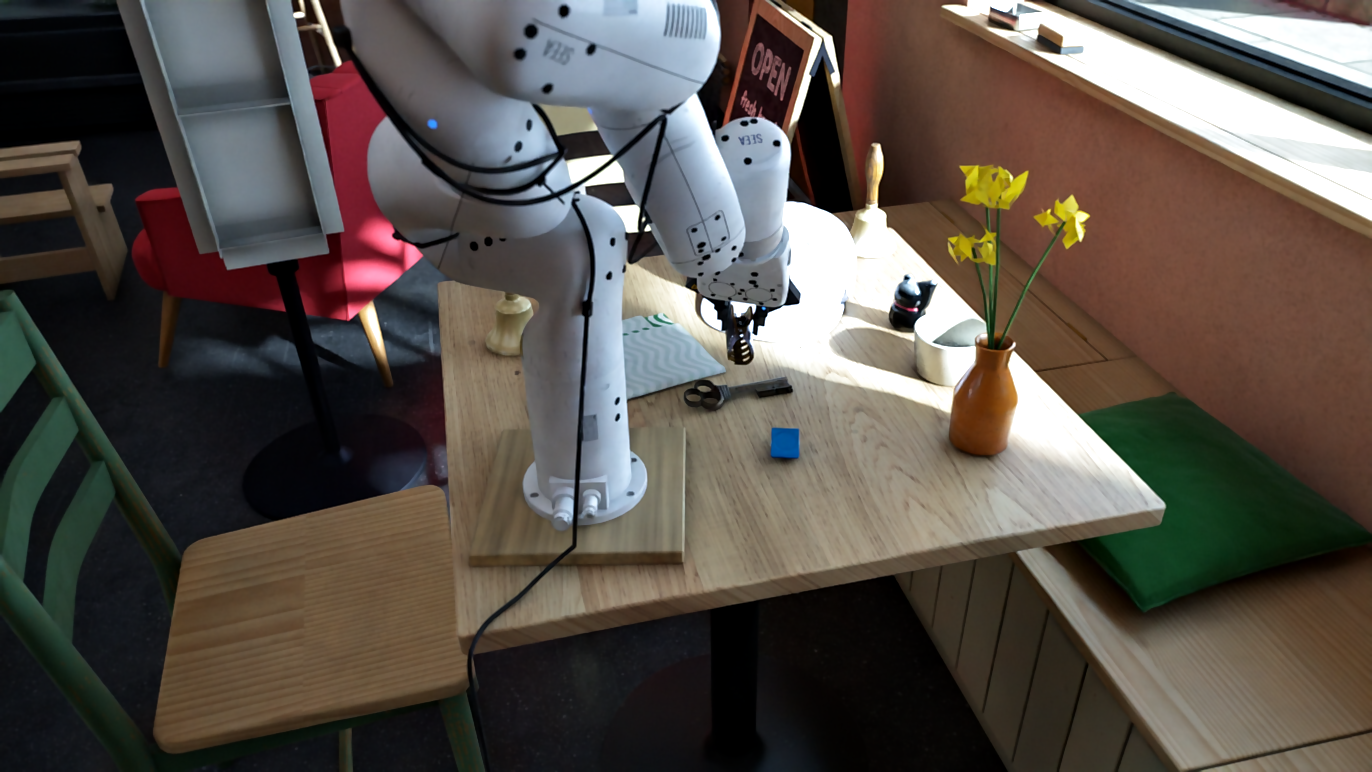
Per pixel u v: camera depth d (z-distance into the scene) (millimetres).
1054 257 2008
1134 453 1418
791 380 1211
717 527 991
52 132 4267
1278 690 1175
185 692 1201
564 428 929
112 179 3813
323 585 1344
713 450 1097
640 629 1867
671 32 624
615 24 589
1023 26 2015
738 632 1424
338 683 1206
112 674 1808
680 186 808
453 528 998
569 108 1839
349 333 2812
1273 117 1558
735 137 919
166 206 2382
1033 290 2001
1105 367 1759
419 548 1400
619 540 954
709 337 1300
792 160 3631
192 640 1269
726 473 1062
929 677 1762
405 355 2707
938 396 1176
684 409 1164
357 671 1220
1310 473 1453
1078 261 1930
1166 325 1708
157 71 1688
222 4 1673
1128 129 1733
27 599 1005
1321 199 1305
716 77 4115
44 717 1734
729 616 1408
